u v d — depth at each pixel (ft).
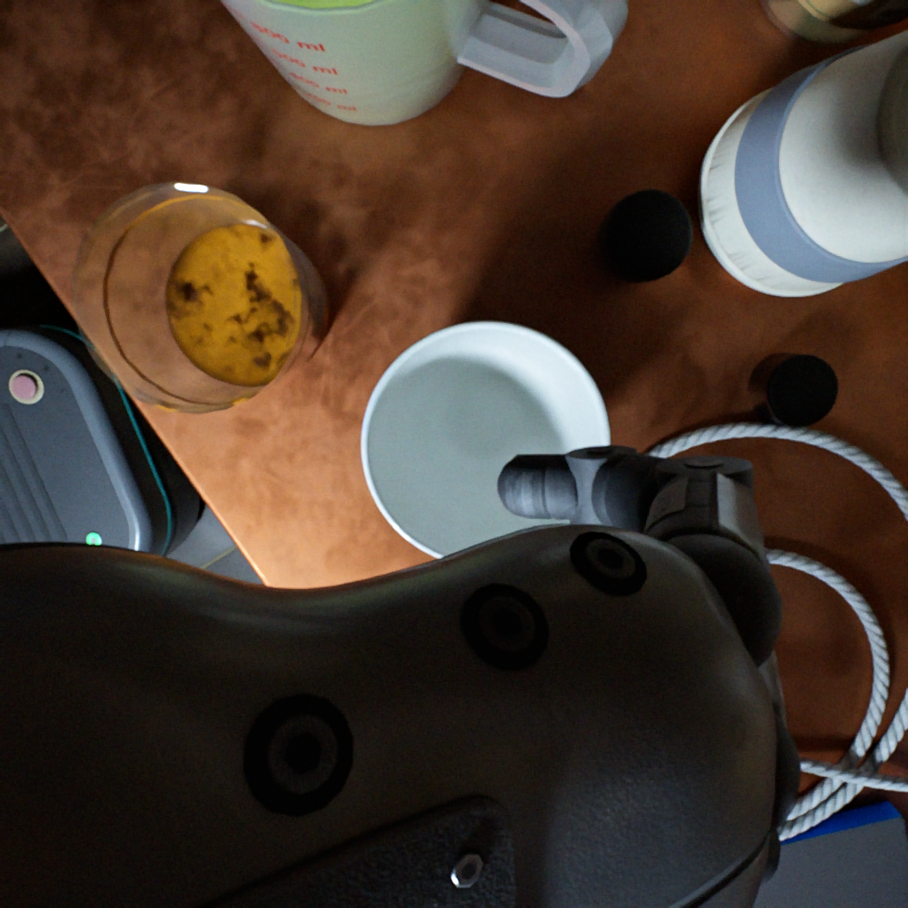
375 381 1.156
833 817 1.305
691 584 0.252
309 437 1.170
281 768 0.167
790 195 0.862
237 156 1.089
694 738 0.232
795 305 1.148
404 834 0.178
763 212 0.912
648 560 0.250
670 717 0.226
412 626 0.205
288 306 1.131
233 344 1.140
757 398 1.136
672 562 0.256
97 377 3.402
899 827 1.272
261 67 1.068
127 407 3.617
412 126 1.087
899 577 1.236
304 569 1.211
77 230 1.104
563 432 1.054
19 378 3.269
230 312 1.131
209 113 1.078
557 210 1.114
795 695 1.272
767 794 0.266
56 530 3.430
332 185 1.100
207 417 1.161
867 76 0.739
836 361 1.166
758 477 1.198
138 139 1.082
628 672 0.221
